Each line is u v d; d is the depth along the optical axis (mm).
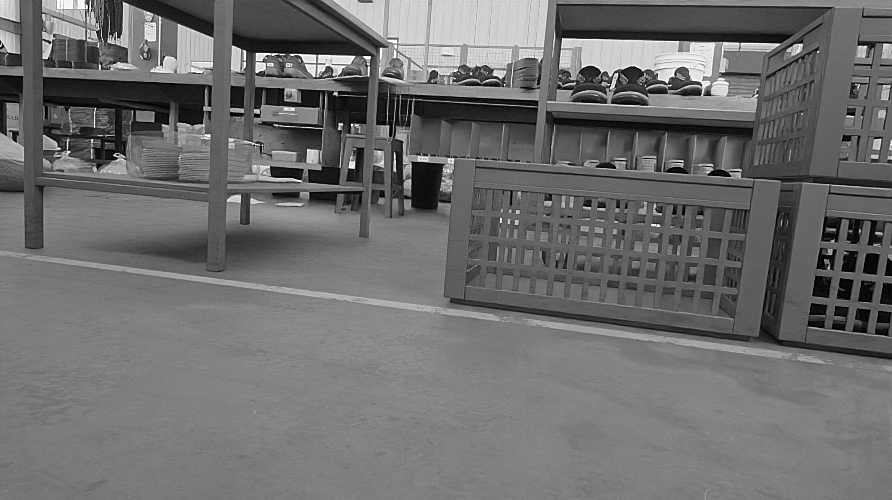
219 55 1339
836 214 1063
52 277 1209
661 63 3737
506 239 1212
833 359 1044
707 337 1135
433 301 1265
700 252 1122
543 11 12582
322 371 781
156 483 486
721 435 674
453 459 567
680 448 631
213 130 1362
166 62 7019
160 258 1524
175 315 997
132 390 671
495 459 574
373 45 2220
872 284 1224
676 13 1807
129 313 987
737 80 11798
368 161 2310
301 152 3829
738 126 1978
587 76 1916
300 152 3830
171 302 1082
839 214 1062
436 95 3304
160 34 7024
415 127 3462
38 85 1480
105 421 589
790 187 1127
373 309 1150
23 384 664
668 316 1145
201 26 2065
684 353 1008
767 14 1748
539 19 12618
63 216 2260
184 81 3660
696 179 1108
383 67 3602
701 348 1050
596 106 1727
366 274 1526
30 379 679
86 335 854
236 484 494
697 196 1113
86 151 9137
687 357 985
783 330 1103
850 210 1059
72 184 1473
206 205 3284
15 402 616
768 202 1082
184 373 736
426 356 880
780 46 1299
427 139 3627
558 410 710
